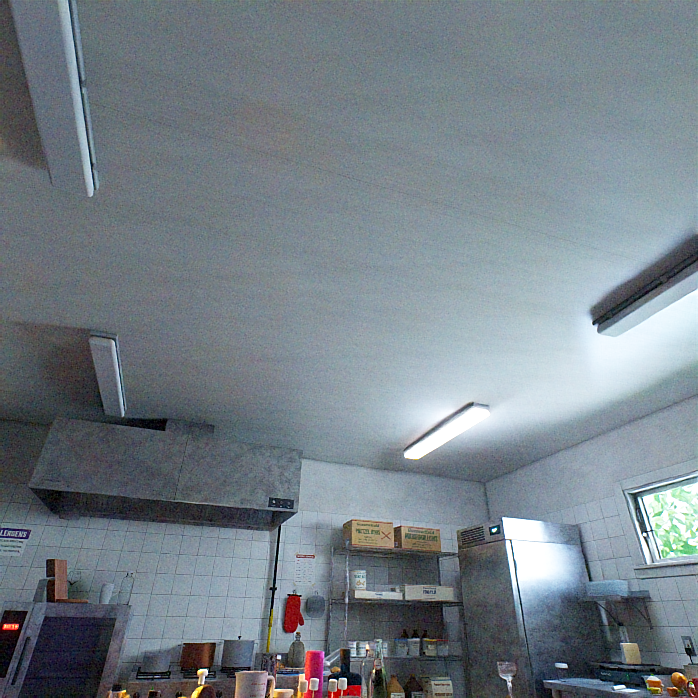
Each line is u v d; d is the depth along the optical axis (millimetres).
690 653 2993
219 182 1791
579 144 1622
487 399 3460
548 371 3064
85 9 1290
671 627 3155
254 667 3738
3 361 3081
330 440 4300
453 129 1582
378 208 1888
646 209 1868
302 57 1389
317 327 2658
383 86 1459
